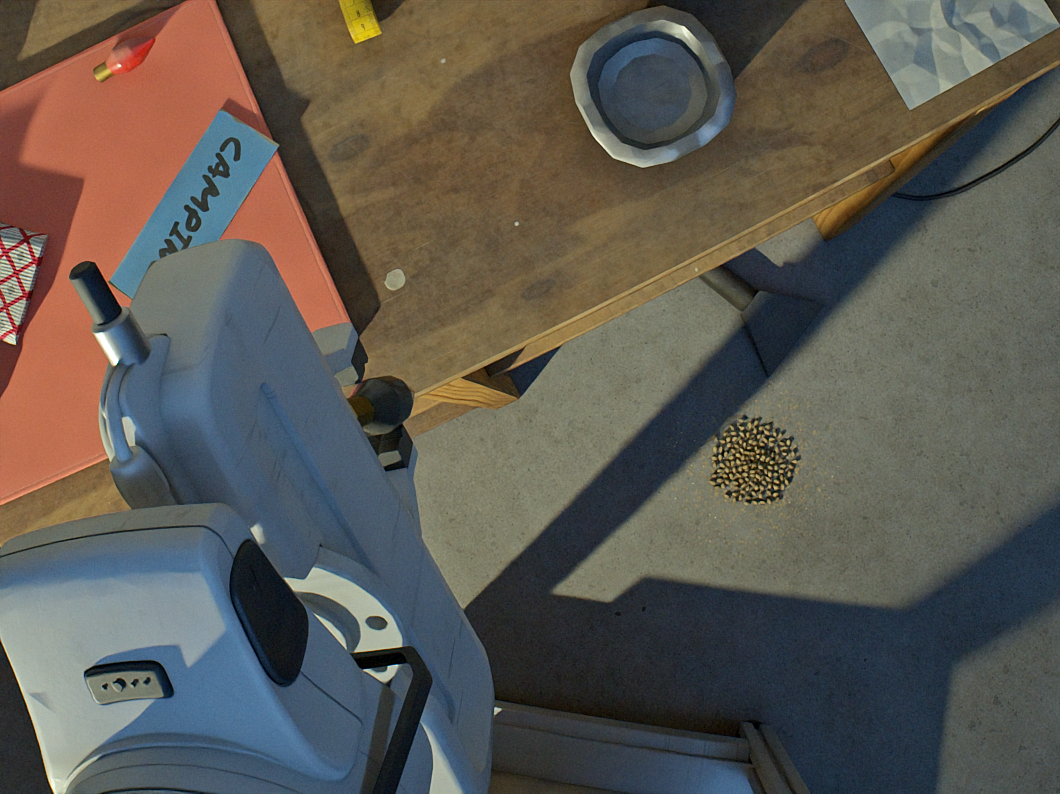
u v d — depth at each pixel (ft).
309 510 1.071
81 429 2.482
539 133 2.634
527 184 2.599
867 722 4.547
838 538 4.814
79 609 0.816
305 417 1.109
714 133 2.530
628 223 2.552
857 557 4.780
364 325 2.526
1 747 4.767
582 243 2.546
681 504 4.923
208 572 0.797
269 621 0.839
